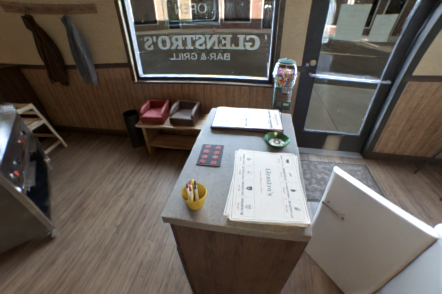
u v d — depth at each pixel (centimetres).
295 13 171.8
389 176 220.9
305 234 59.3
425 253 82.2
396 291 94.4
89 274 142.2
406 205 187.6
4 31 228.8
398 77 189.8
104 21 202.5
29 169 160.1
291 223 60.8
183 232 69.7
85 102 271.7
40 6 202.6
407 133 217.6
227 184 76.9
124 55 222.5
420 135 216.2
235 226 62.5
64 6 198.2
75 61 221.9
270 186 73.2
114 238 167.0
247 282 88.5
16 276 142.3
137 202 199.6
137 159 254.2
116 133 295.2
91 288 134.7
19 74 254.6
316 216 137.1
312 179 220.4
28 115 269.3
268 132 104.4
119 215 186.5
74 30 203.1
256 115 115.2
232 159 88.5
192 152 92.8
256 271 79.6
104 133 299.6
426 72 179.5
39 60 243.5
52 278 140.0
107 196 205.2
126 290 134.2
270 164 82.7
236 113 117.3
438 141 216.8
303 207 65.2
